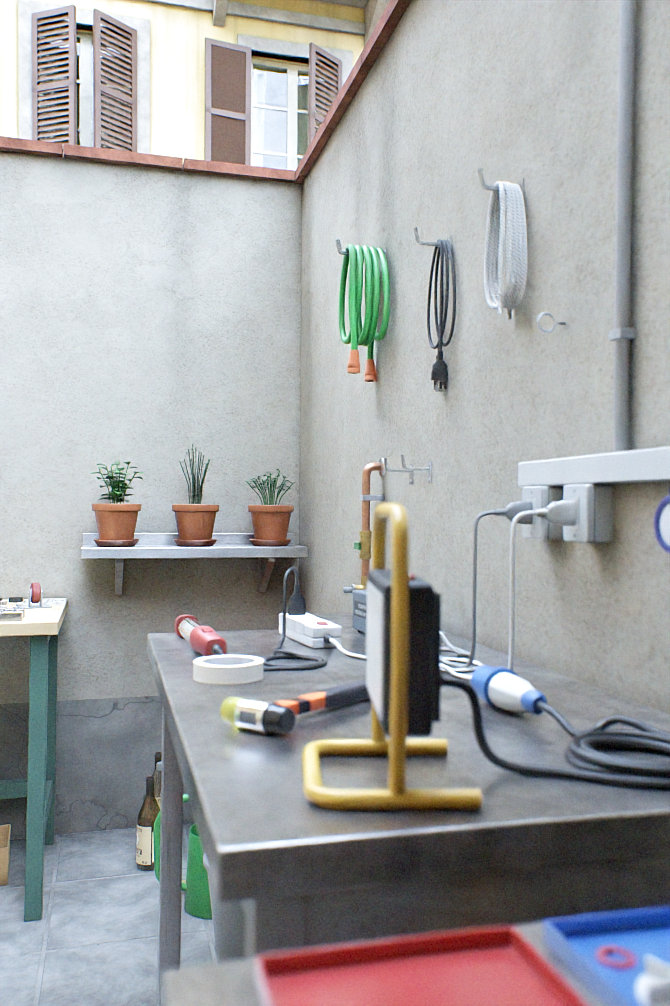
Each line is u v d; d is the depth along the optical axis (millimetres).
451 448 1802
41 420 2991
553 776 828
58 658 3000
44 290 2996
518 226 1479
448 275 1786
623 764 817
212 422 3138
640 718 1072
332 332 2767
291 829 691
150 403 3083
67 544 3009
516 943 503
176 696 1169
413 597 736
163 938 1698
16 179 2977
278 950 681
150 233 3087
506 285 1477
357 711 1090
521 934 527
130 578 3062
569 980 477
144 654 3073
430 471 1912
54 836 2951
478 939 506
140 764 3067
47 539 2993
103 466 3041
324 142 2863
